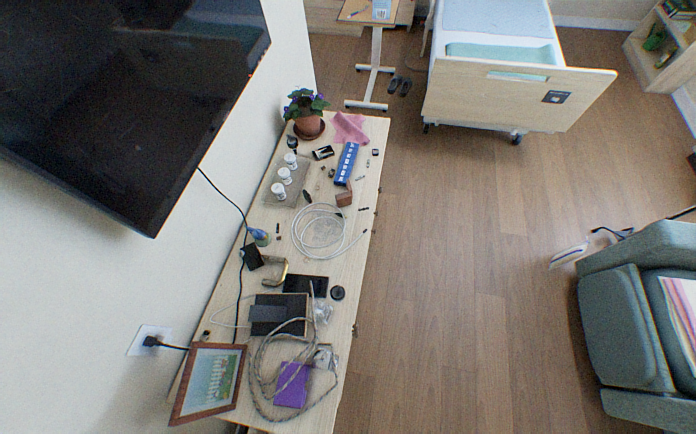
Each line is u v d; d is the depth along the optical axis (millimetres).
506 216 1871
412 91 2536
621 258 1308
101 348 539
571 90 1463
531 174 2036
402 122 2343
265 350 776
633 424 1306
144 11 438
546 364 1438
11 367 403
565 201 1914
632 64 2602
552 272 1674
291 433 683
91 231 483
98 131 400
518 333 1515
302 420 695
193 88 568
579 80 1410
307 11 2863
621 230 1793
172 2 486
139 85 451
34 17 313
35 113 327
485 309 1581
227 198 828
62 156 361
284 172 996
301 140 1169
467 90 1585
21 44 306
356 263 894
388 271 1709
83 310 492
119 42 409
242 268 894
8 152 310
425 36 2564
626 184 1967
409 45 2899
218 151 800
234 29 667
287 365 702
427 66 2712
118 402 600
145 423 691
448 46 1866
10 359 400
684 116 2266
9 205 372
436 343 1503
